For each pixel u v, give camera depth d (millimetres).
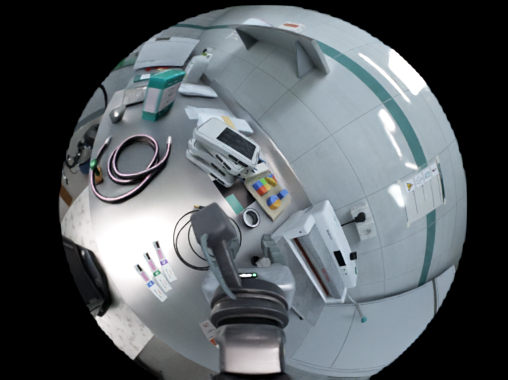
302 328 334
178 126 343
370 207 421
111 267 99
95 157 96
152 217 219
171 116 330
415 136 167
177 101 369
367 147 345
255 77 447
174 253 227
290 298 96
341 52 150
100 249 89
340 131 386
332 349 314
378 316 326
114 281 90
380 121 259
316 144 470
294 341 283
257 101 520
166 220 241
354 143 373
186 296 199
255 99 520
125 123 181
